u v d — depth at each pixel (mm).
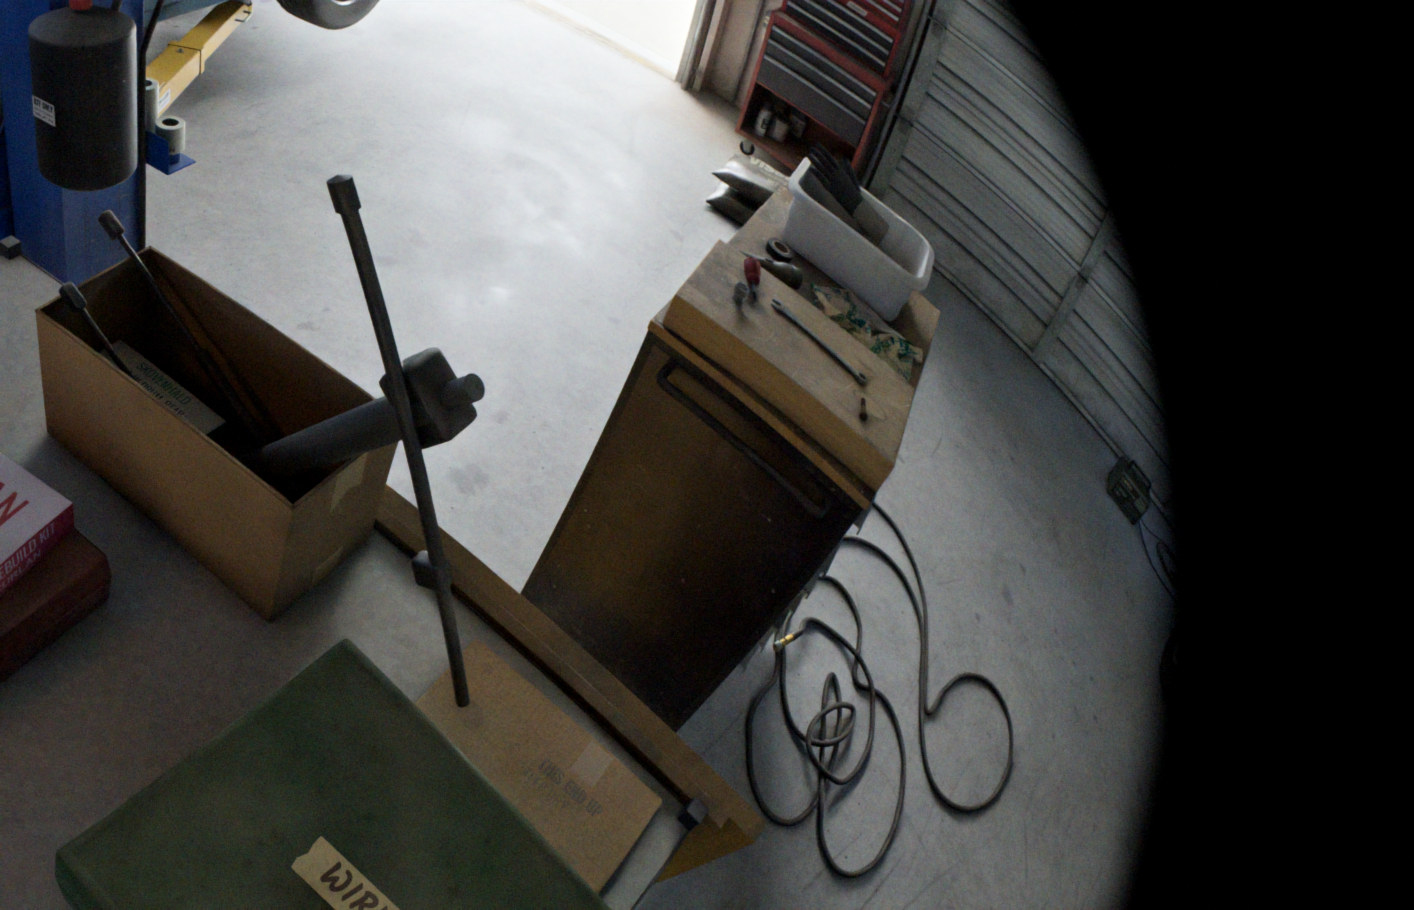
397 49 3966
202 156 3390
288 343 1093
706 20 3600
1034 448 2621
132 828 861
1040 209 2508
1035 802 1826
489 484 2515
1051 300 2692
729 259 1376
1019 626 2167
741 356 1272
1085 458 2601
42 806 1019
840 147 3388
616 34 4321
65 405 1210
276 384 1162
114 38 1683
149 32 1981
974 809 1844
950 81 2609
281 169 3340
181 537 1174
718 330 1282
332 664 944
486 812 851
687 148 3610
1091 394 2672
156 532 1207
